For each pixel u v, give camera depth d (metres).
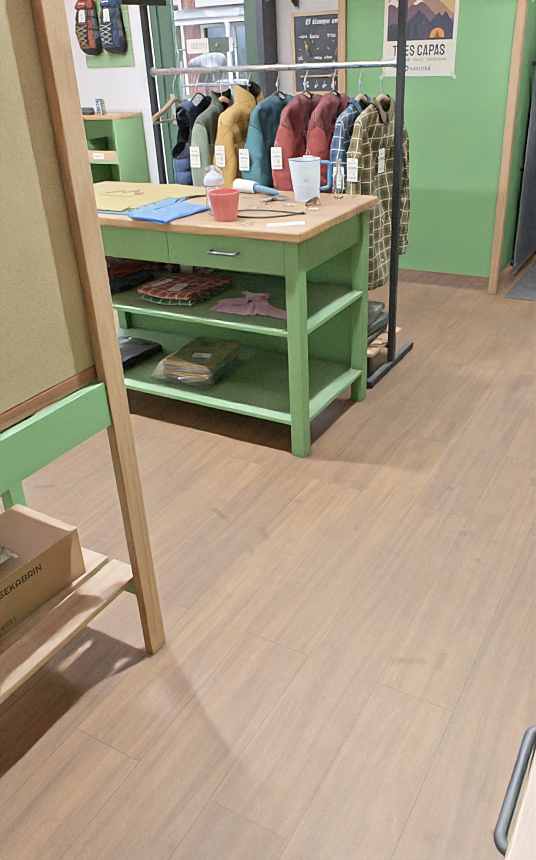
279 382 2.986
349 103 2.932
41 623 1.658
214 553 2.234
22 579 1.637
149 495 2.544
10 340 1.290
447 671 1.775
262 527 2.343
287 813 1.466
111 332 1.478
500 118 3.908
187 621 1.973
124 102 6.298
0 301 1.254
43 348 1.362
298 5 5.187
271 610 1.996
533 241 4.836
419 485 2.521
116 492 2.571
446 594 2.021
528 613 1.940
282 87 5.520
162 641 1.891
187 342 3.445
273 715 1.683
